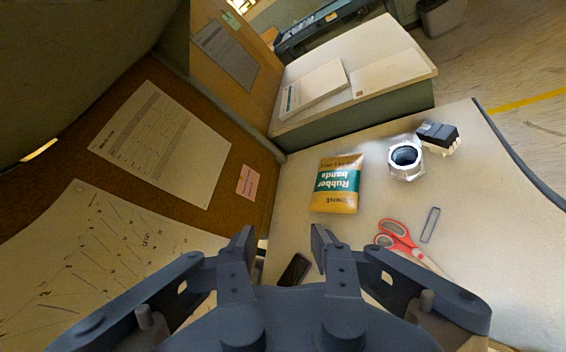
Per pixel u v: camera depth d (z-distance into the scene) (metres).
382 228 0.404
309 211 0.567
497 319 0.222
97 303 0.224
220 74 0.596
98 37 0.165
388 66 0.496
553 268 0.219
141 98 0.349
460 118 0.399
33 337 0.190
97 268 0.235
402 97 0.489
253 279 0.587
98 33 0.161
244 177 0.559
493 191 0.293
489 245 0.263
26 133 0.174
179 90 0.432
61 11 0.126
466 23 1.445
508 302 0.223
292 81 0.836
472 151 0.351
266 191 0.626
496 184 0.294
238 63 0.683
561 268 0.217
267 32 2.245
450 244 0.308
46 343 0.194
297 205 0.607
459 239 0.301
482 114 0.365
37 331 0.191
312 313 0.053
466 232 0.298
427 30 1.603
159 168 0.364
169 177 0.378
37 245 0.197
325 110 0.581
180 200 0.390
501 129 0.922
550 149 0.767
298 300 0.060
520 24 1.154
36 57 0.132
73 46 0.148
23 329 0.187
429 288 0.056
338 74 0.603
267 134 0.725
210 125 0.496
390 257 0.082
